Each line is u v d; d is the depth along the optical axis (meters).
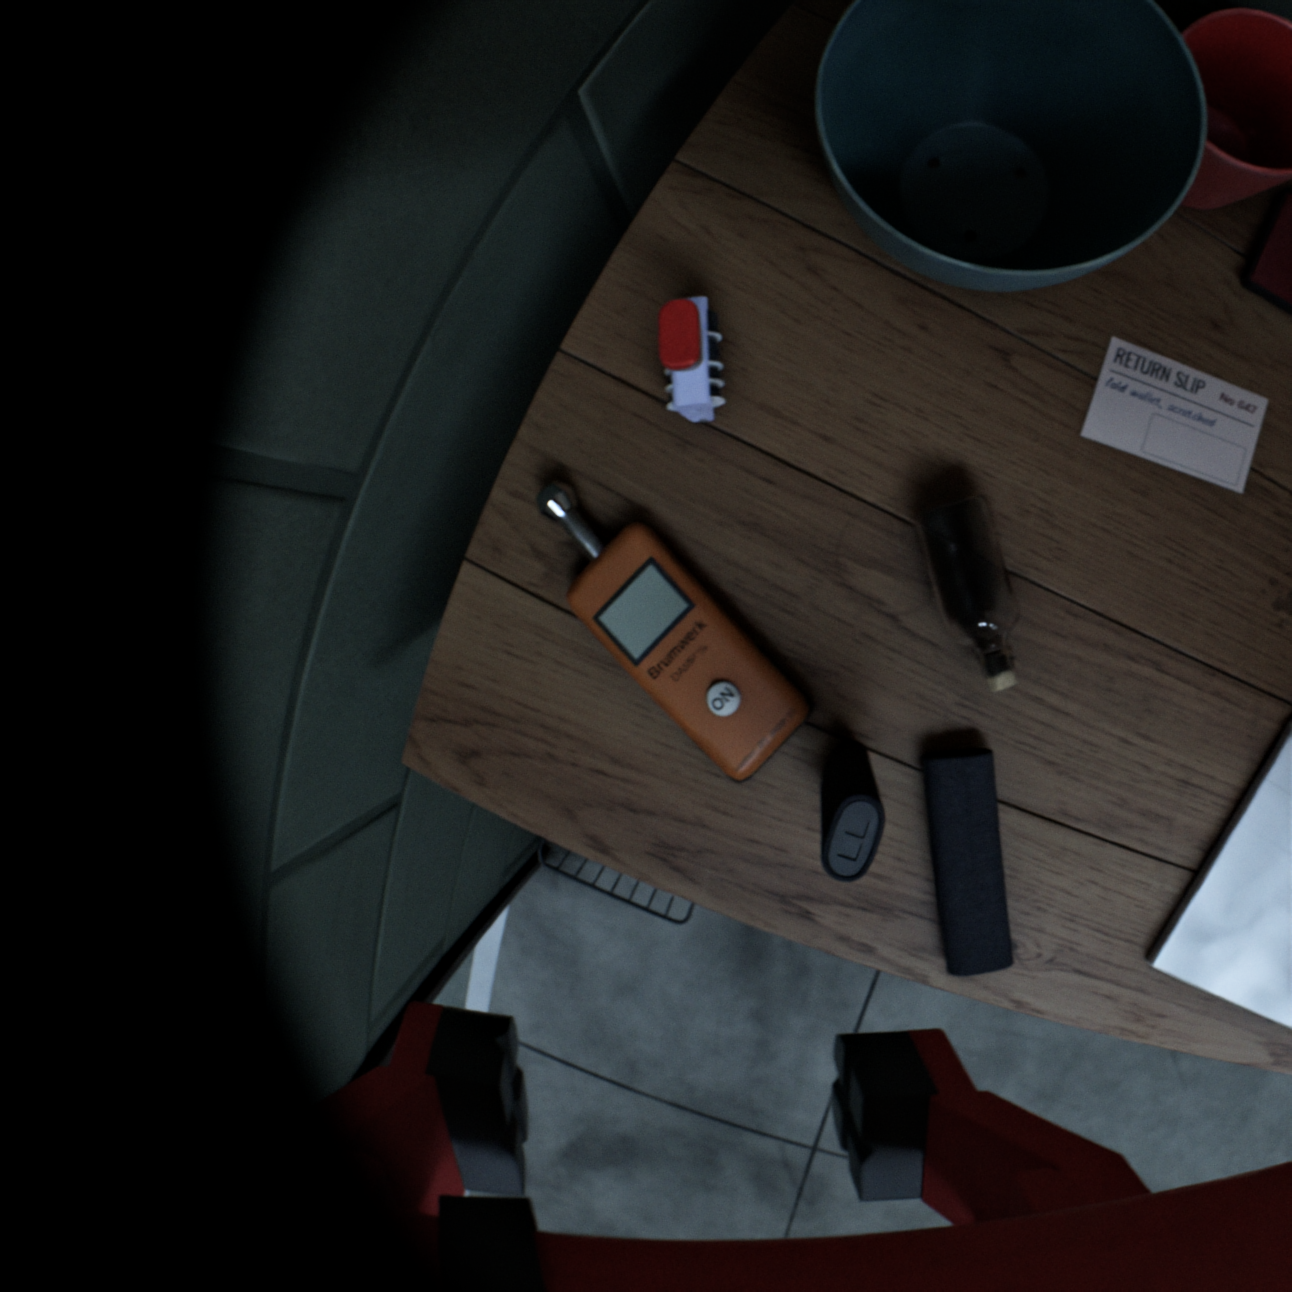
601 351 0.383
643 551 0.380
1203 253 0.527
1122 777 0.525
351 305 0.228
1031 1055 1.386
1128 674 0.523
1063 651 0.505
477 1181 0.064
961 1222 0.093
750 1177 1.175
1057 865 0.510
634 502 0.398
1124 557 0.518
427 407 0.340
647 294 0.391
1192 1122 1.524
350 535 0.301
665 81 0.422
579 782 0.391
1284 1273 0.067
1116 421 0.509
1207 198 0.492
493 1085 0.066
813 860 0.449
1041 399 0.491
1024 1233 0.066
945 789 0.459
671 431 0.405
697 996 1.147
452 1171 0.061
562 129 0.337
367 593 0.340
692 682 0.395
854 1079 0.095
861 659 0.457
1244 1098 1.569
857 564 0.453
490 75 0.243
